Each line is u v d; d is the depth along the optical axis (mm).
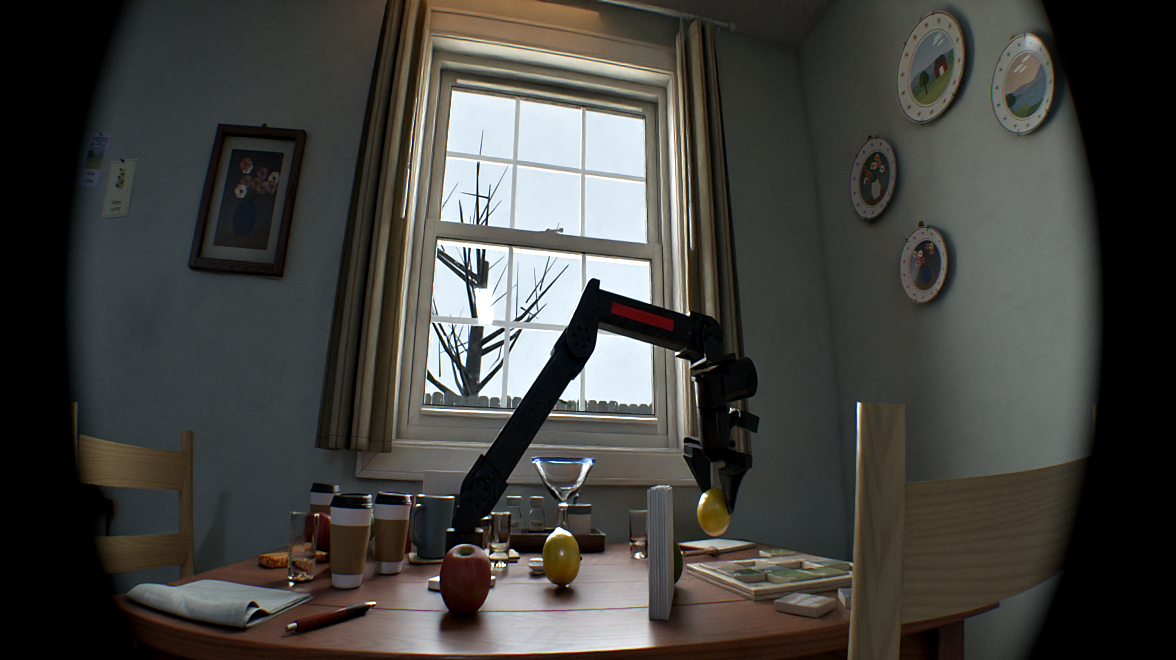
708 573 793
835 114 1646
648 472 1393
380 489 1258
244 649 409
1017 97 940
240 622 433
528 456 1340
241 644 409
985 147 1047
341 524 662
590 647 484
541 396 782
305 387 1272
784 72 1845
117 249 1229
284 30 1478
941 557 259
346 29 1521
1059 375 838
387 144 1297
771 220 1681
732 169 1694
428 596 657
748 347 1558
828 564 801
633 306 850
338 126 1446
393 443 1280
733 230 1517
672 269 1624
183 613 425
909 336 1285
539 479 1325
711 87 1567
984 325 1044
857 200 1503
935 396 1182
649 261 1652
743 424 880
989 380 1022
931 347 1205
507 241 1551
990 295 1030
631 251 1628
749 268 1621
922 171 1253
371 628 501
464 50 1634
